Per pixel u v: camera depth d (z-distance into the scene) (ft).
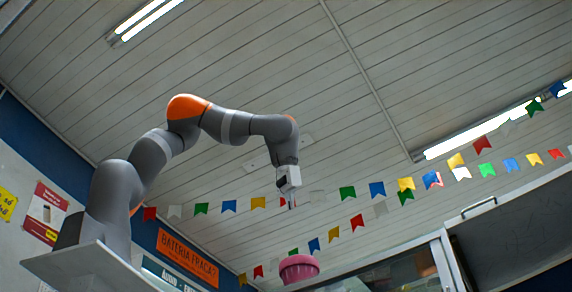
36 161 8.950
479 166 10.782
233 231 13.064
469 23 8.553
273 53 8.893
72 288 3.358
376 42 8.829
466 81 9.635
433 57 9.141
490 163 10.782
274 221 12.816
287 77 9.330
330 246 13.967
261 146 10.686
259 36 8.609
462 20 8.500
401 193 11.132
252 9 8.167
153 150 4.705
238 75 9.215
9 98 8.812
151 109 9.676
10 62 8.402
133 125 9.962
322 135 10.554
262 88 9.491
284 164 4.918
